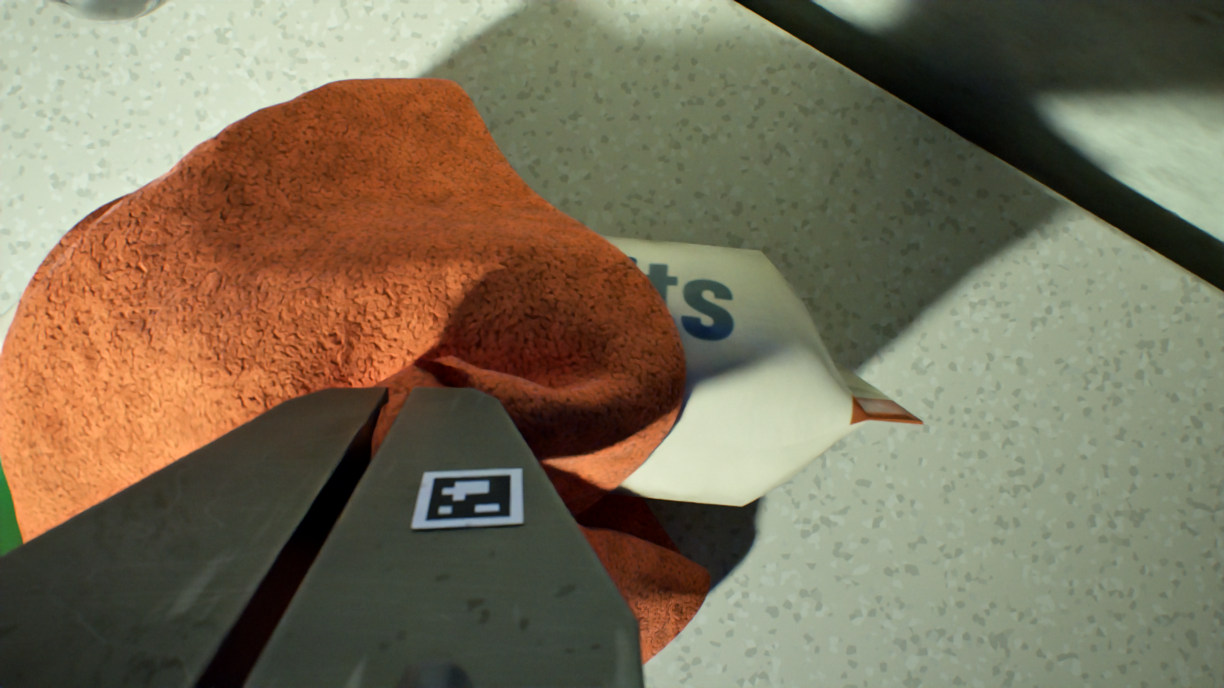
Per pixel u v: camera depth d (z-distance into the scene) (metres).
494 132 0.211
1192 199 0.211
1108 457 0.201
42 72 0.214
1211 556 0.198
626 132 0.211
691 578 0.183
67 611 0.068
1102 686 0.195
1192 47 0.167
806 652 0.197
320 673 0.061
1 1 0.216
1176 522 0.199
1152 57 0.176
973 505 0.200
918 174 0.209
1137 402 0.203
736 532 0.200
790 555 0.199
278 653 0.063
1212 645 0.196
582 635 0.066
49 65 0.214
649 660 0.197
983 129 0.238
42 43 0.215
